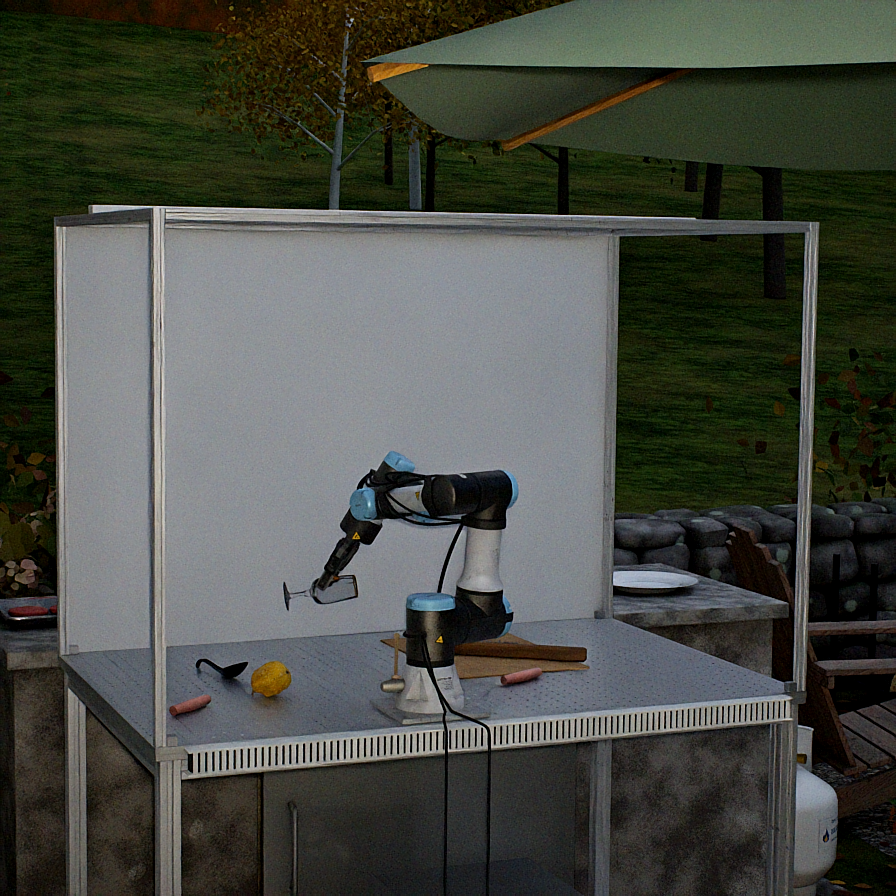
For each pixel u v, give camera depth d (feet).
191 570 13.660
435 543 14.362
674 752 15.817
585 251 14.617
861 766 19.282
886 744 19.724
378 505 11.998
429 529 14.333
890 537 26.427
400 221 11.069
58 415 13.134
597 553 14.891
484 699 12.090
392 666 13.051
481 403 14.402
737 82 9.117
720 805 16.028
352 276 13.921
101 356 13.276
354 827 14.751
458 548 14.437
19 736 13.793
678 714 11.965
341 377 13.959
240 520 13.765
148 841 14.220
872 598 24.144
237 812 14.457
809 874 17.308
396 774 14.840
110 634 13.478
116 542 13.435
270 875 14.531
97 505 13.360
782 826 12.490
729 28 5.524
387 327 14.060
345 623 14.145
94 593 13.408
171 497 13.556
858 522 26.184
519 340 14.474
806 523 12.328
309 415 13.892
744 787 16.099
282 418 13.816
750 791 16.125
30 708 13.804
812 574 25.897
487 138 8.917
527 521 14.636
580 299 14.637
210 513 13.676
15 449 29.644
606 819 14.956
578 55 5.553
